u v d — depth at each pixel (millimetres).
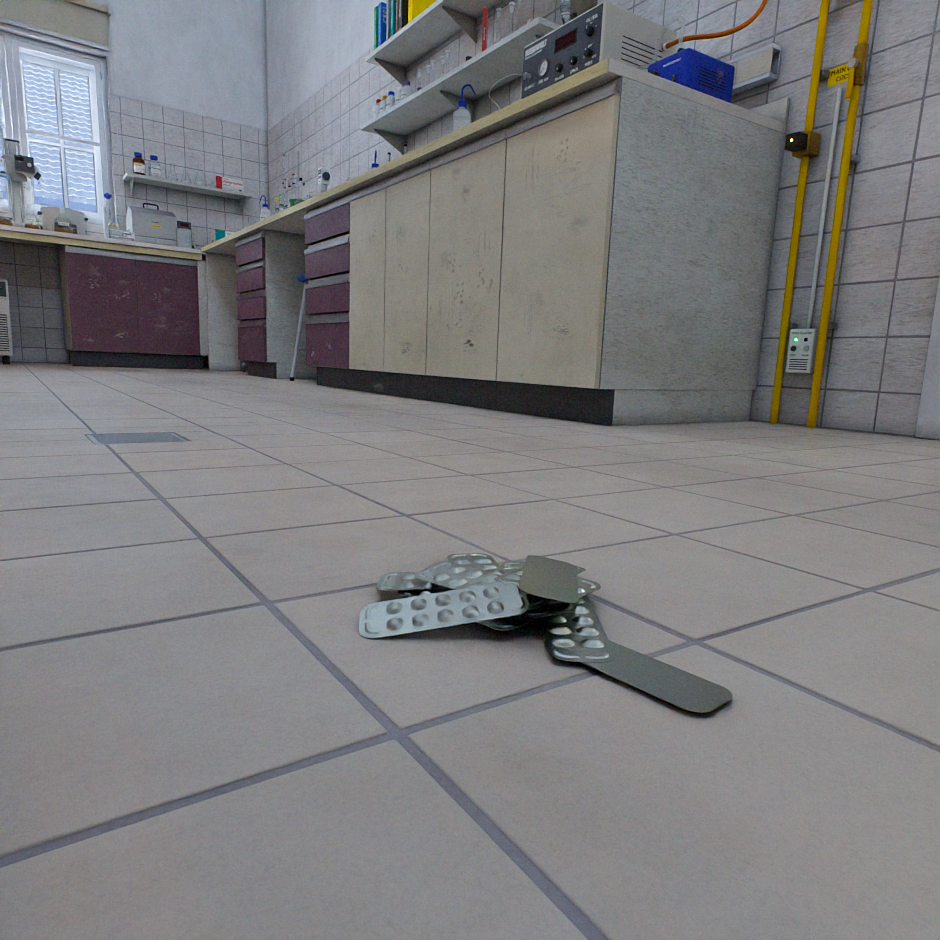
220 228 5863
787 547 660
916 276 1830
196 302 5269
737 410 2188
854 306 1962
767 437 1711
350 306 3075
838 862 242
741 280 2095
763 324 2194
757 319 2169
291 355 4240
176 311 5201
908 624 470
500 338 2159
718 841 249
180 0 5471
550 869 232
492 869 230
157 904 213
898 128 1850
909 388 1857
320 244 3355
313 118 5104
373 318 2892
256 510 728
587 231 1815
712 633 439
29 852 234
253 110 5879
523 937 205
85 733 303
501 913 213
